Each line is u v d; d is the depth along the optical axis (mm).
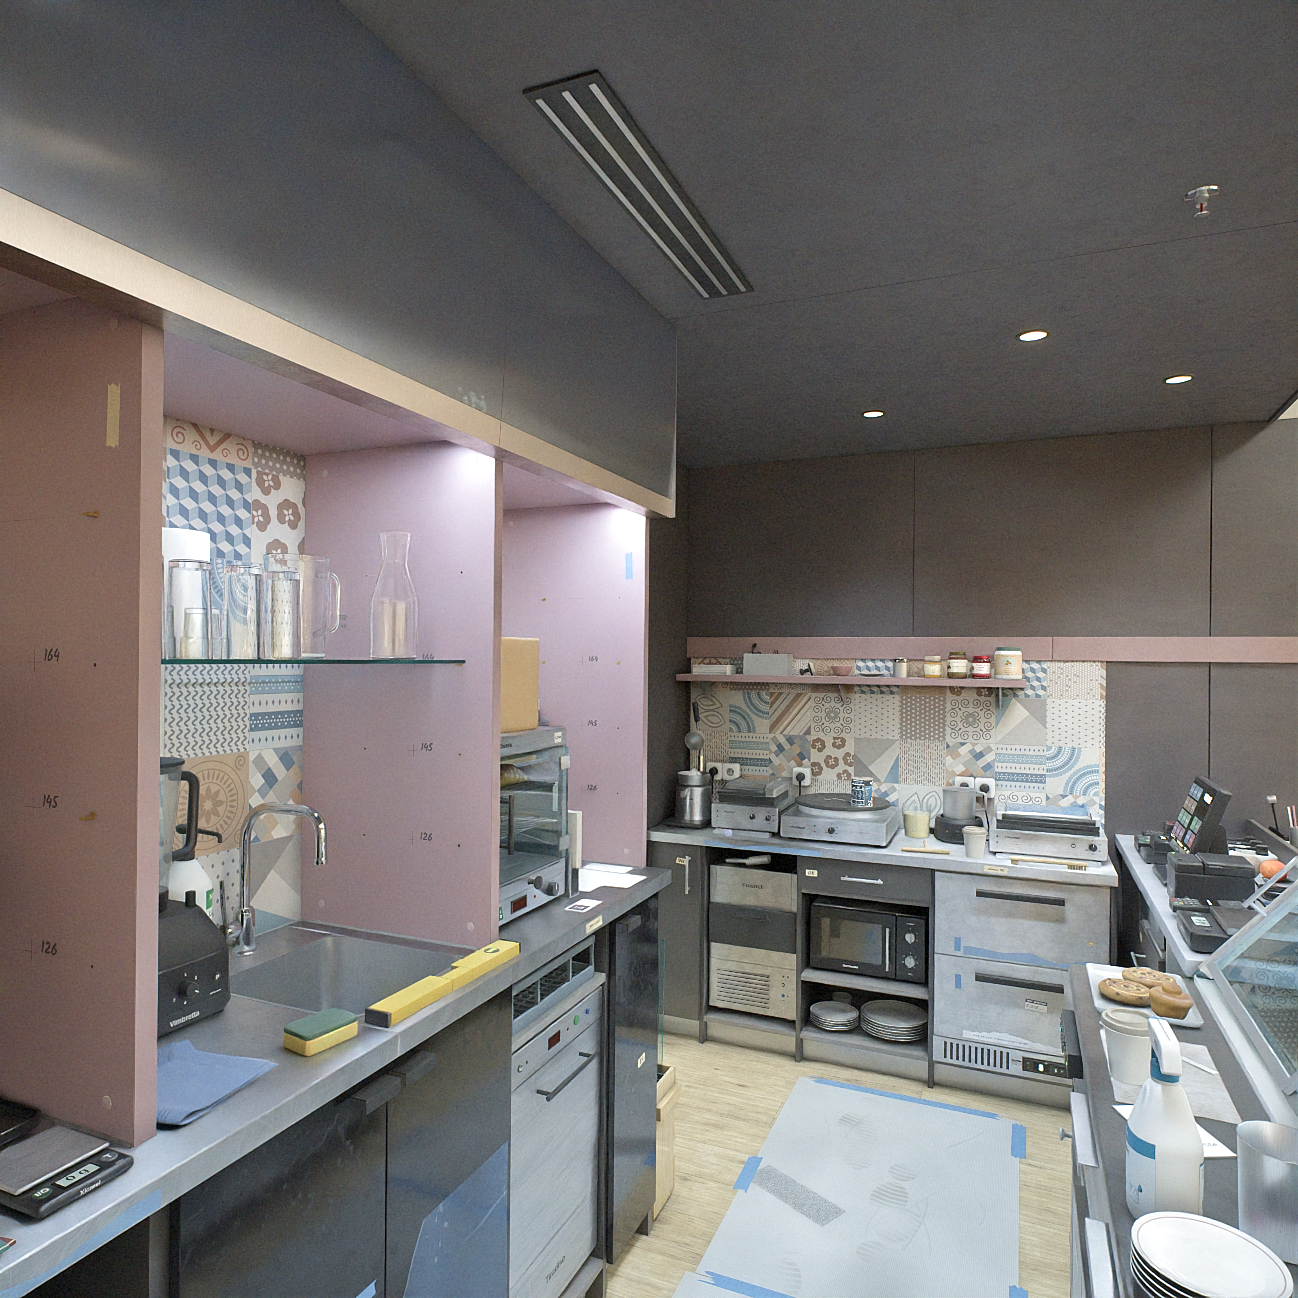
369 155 1313
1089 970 2104
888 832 3525
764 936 3650
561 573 2601
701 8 1260
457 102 1480
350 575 1926
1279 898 1966
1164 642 3485
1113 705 3572
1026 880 3206
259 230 1132
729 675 4006
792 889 3622
